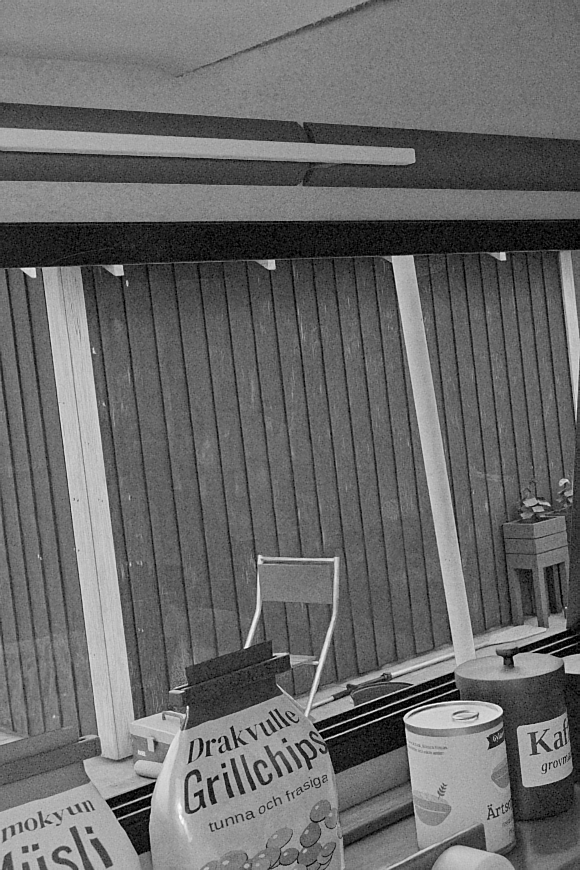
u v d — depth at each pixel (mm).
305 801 980
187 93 1001
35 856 843
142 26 859
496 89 1252
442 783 1077
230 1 827
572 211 1363
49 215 932
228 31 901
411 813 1207
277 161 1052
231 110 1032
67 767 870
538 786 1156
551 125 1319
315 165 1079
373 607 1258
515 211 1297
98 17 825
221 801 931
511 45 1258
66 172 926
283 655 1009
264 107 1055
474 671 1183
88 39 875
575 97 1340
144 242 977
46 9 792
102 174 947
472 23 1215
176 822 911
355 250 1132
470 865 929
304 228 1087
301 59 1076
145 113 974
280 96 1066
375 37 1131
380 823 1176
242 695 981
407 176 1165
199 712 950
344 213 1134
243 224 1042
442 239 1209
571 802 1178
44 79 914
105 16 824
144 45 910
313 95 1090
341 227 1117
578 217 1372
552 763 1160
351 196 1137
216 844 919
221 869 918
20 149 829
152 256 984
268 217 1074
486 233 1252
